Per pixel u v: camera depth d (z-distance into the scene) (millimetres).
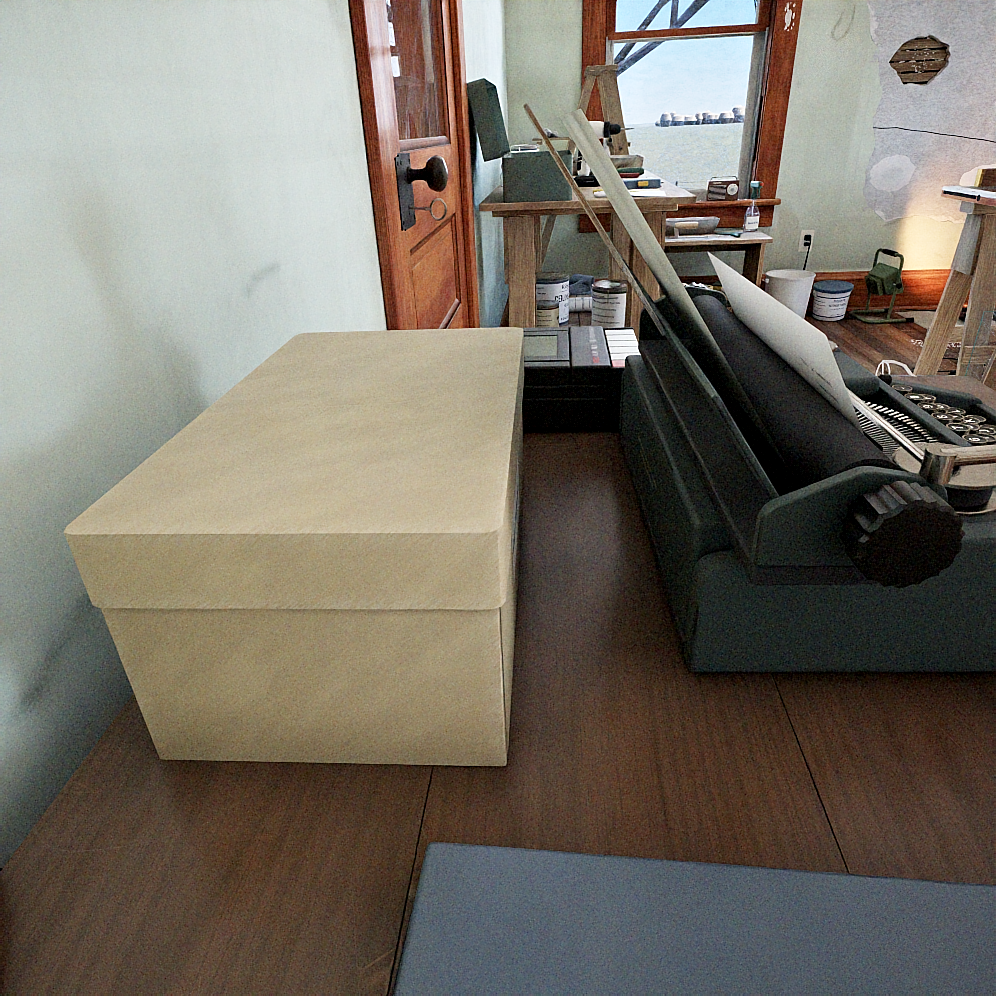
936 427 434
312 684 291
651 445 441
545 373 613
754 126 3649
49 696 363
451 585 258
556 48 3453
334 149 823
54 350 366
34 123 352
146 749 326
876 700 334
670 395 439
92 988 234
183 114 492
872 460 263
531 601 415
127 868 273
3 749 333
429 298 1467
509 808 289
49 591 363
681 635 358
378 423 342
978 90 3399
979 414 564
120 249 421
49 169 362
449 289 1736
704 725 325
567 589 424
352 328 895
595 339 681
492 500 266
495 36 2909
